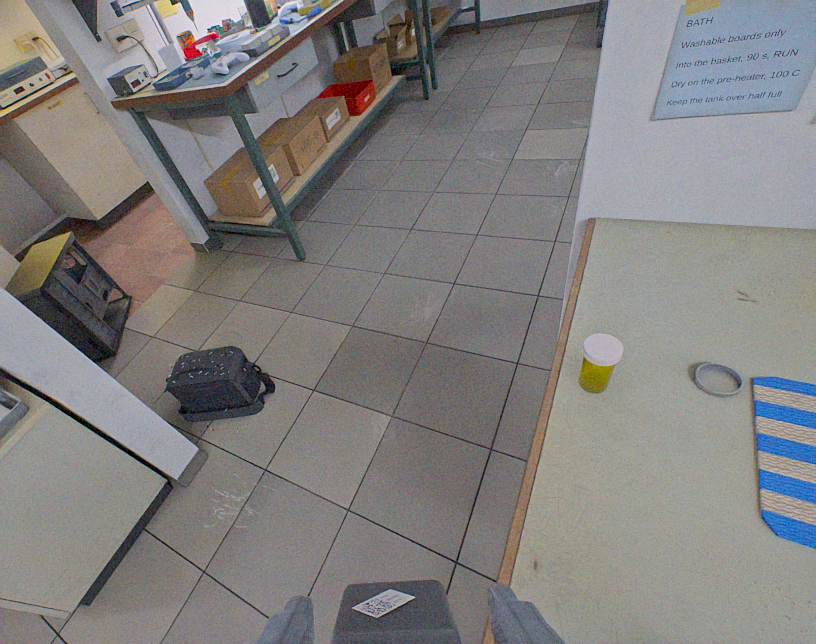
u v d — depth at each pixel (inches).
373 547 46.16
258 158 69.62
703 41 19.27
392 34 131.89
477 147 97.73
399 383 59.60
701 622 13.78
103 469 48.04
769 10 17.66
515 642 5.94
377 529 47.30
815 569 13.90
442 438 52.43
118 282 100.60
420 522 46.57
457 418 53.66
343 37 122.60
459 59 139.30
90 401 43.64
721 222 24.72
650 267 23.90
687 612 14.03
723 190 23.43
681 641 13.62
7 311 35.90
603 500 16.84
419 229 82.57
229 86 59.61
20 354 37.35
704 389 18.48
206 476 57.92
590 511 16.71
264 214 86.82
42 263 74.06
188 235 96.72
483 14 149.87
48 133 104.99
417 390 58.04
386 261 78.65
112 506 49.93
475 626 39.24
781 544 14.54
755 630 13.34
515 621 6.45
